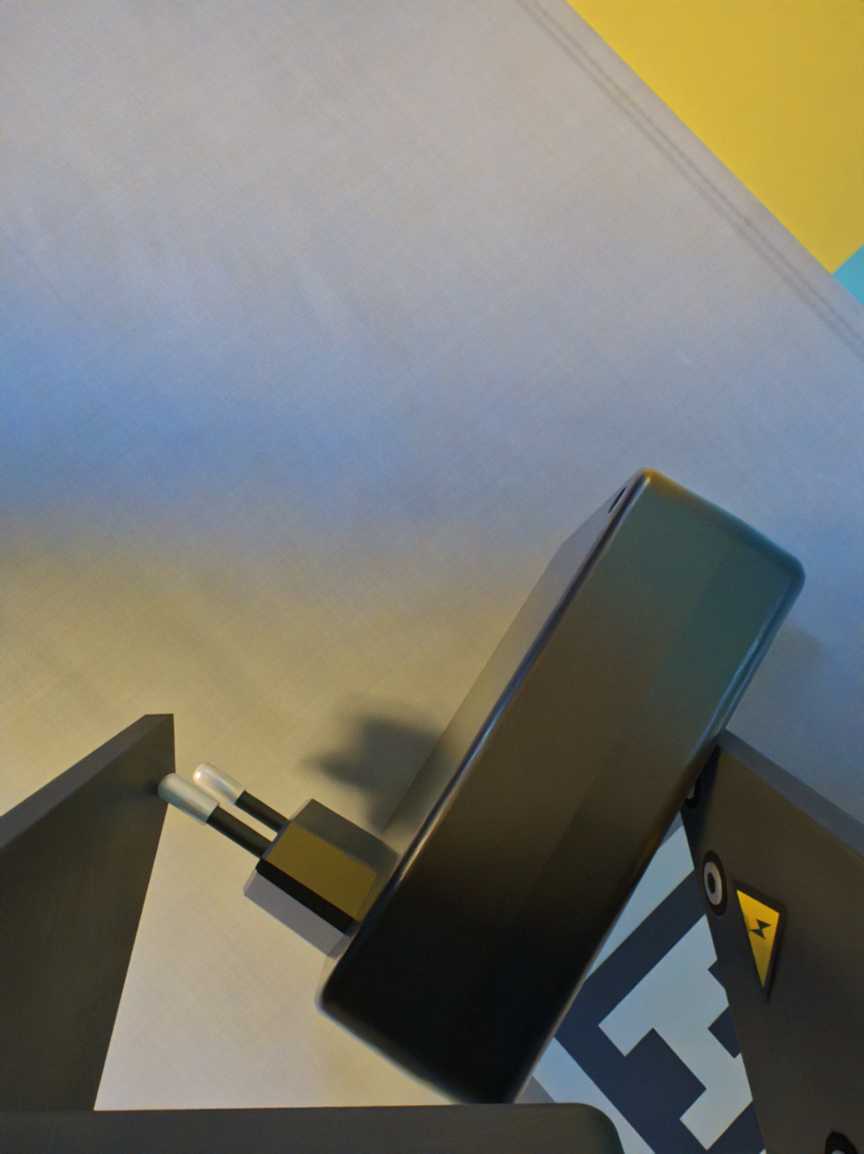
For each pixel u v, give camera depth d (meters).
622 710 0.095
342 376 0.160
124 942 0.098
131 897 0.100
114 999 0.094
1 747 0.145
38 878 0.076
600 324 0.166
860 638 0.160
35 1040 0.075
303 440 0.158
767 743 0.155
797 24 0.139
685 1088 0.144
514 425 0.161
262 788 0.147
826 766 0.155
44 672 0.148
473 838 0.092
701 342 0.167
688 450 0.163
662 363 0.166
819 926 0.074
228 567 0.153
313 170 0.166
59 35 0.167
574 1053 0.144
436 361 0.162
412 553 0.156
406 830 0.105
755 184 0.171
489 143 0.170
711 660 0.097
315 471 0.157
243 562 0.153
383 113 0.170
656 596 0.098
